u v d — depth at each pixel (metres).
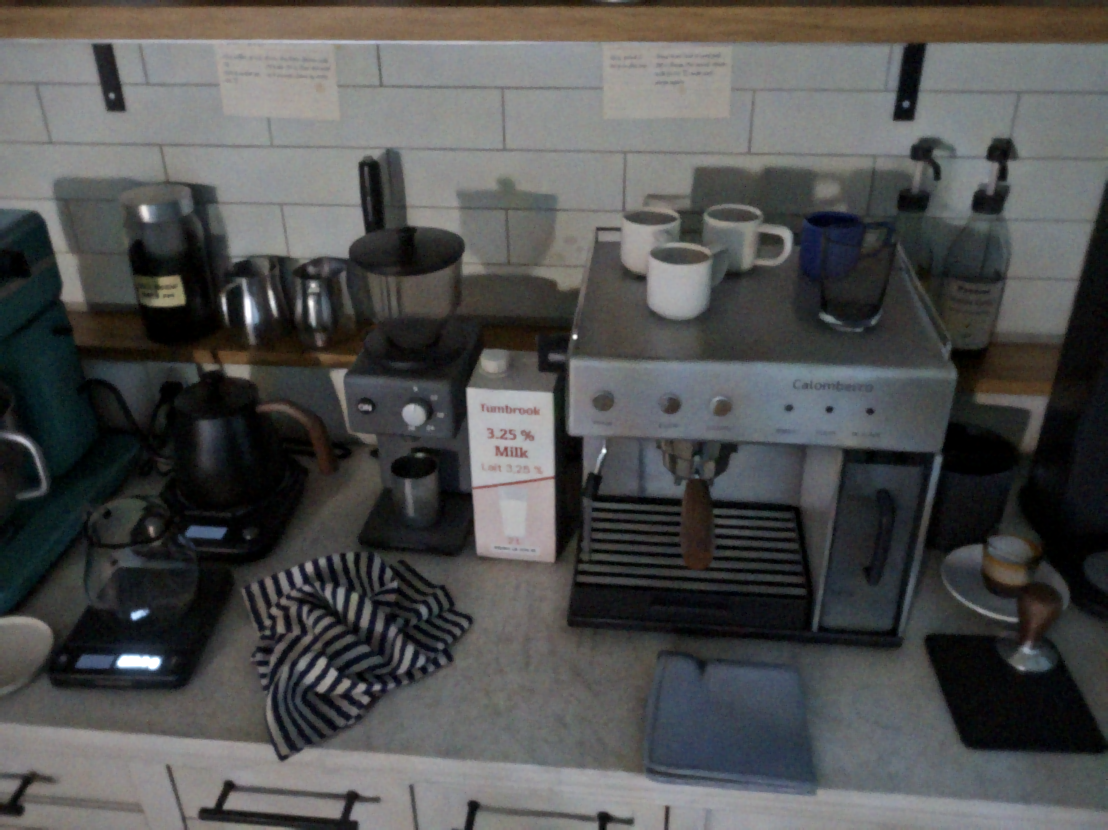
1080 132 1.183
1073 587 1.083
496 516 1.141
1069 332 1.138
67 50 1.269
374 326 1.397
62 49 1.269
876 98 1.190
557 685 0.997
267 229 1.360
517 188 1.293
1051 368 1.259
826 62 1.176
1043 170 1.209
